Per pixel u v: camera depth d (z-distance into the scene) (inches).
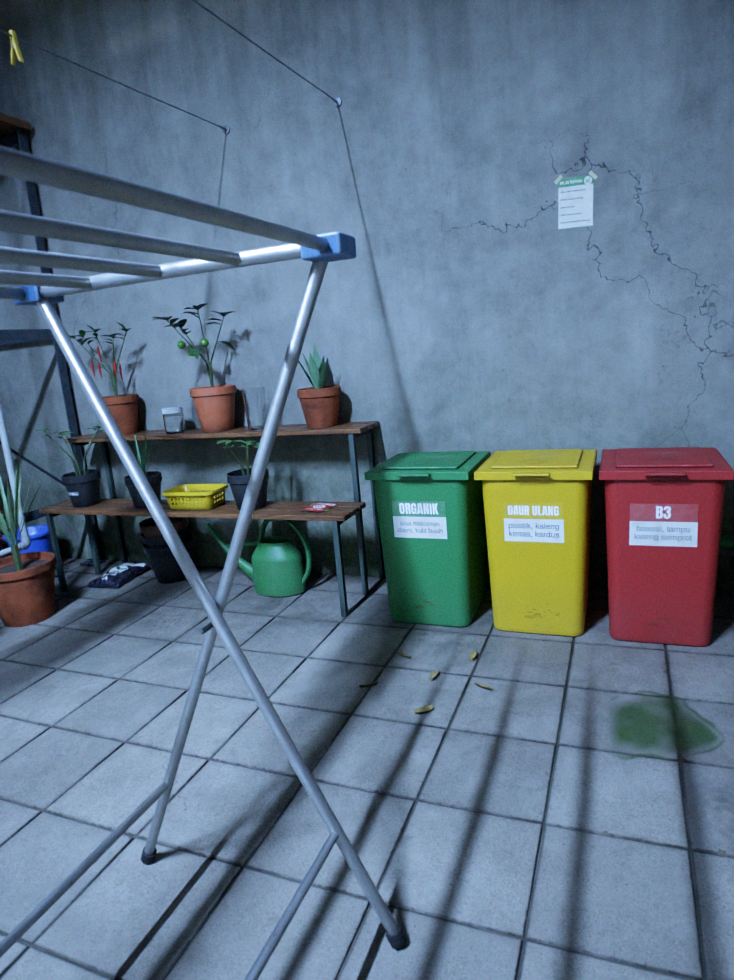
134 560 116.89
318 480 98.75
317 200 88.16
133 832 48.41
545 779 50.56
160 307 101.72
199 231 95.95
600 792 48.53
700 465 64.96
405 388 90.09
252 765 55.48
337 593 93.47
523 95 75.77
